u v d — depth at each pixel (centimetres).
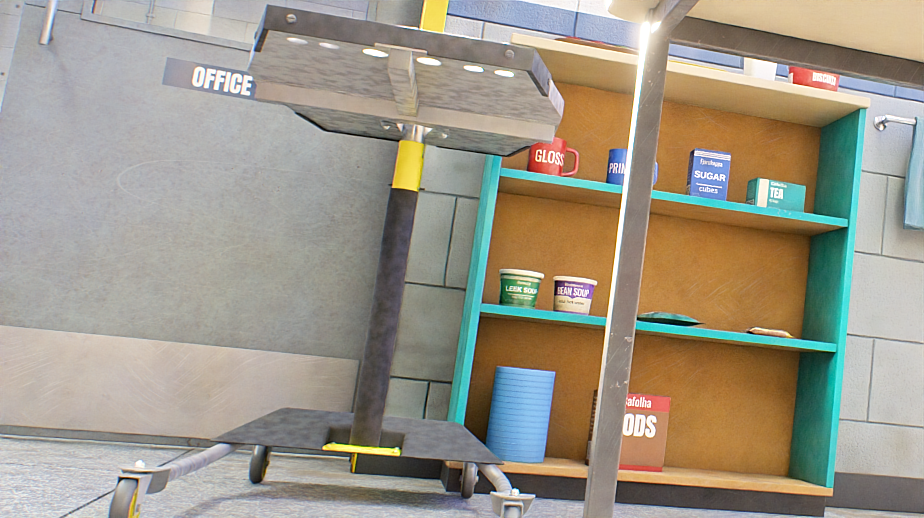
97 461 237.8
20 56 274.2
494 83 188.1
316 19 169.9
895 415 307.6
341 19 170.8
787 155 306.2
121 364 275.0
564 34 293.6
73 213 274.8
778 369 297.5
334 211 298.6
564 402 279.6
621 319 135.1
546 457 275.4
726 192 280.2
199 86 289.1
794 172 306.1
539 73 183.0
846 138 290.9
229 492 210.7
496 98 198.6
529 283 259.3
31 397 266.8
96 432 271.4
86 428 270.5
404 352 271.3
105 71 281.1
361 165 302.6
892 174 316.7
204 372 281.9
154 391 277.1
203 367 281.9
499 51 176.1
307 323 292.8
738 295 296.8
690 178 279.5
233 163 290.2
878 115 317.9
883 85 319.5
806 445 285.3
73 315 272.3
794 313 300.8
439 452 217.8
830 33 144.6
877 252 312.3
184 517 177.2
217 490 211.8
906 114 320.6
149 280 279.6
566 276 283.8
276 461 273.3
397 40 172.4
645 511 246.8
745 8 138.3
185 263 283.2
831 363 277.7
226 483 223.2
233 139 290.9
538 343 279.6
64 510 172.5
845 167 288.5
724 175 280.6
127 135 281.4
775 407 295.8
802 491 267.4
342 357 295.2
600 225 288.1
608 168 273.0
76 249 274.2
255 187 291.6
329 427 220.4
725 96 287.2
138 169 281.5
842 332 275.7
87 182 276.7
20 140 272.2
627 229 136.8
